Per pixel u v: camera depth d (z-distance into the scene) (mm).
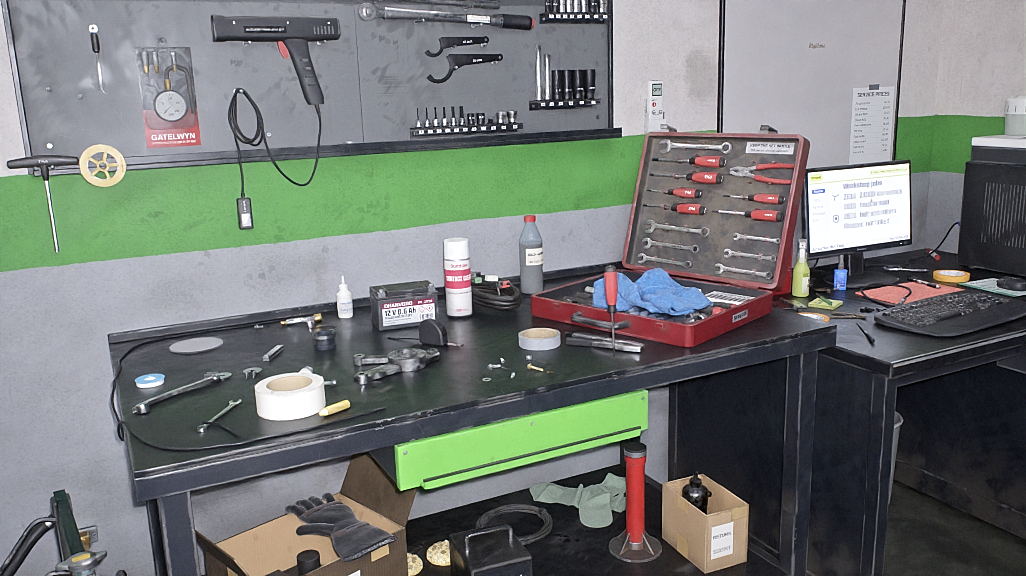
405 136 2308
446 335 1942
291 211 2227
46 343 2022
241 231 2179
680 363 1807
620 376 1740
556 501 2545
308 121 2182
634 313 2027
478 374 1738
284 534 2070
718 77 2770
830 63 2970
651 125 2658
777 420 2425
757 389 2482
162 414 1574
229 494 2293
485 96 2393
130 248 2067
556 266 2630
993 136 2857
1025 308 2416
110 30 1942
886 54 3085
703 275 2260
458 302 2147
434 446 1570
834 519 2281
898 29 3089
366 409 1567
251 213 2073
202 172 2109
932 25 3186
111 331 2082
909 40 3145
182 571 1426
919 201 3336
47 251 1986
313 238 2267
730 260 2246
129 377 1787
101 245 2036
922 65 3201
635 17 2593
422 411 1549
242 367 1829
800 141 2129
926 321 2291
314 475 2395
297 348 1952
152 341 2039
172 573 1419
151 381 1720
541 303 2127
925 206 3358
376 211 2333
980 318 2333
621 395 1755
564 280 2541
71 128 1943
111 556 2182
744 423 2553
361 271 2345
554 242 2611
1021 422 2563
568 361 1802
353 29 2191
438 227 2426
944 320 2320
